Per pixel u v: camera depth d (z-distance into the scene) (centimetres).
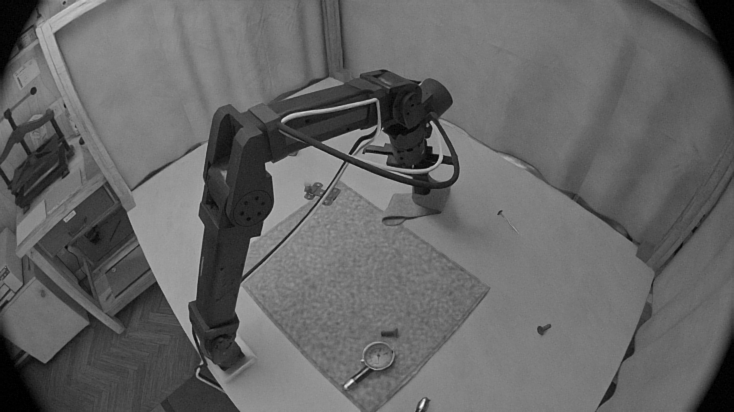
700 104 41.6
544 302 63.8
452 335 61.1
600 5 48.9
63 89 54.8
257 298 67.1
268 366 58.0
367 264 71.8
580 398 49.1
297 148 39.2
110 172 78.3
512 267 69.9
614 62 53.5
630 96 55.5
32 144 111.4
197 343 53.9
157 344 146.8
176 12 71.8
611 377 50.4
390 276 69.8
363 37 105.9
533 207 80.4
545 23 61.0
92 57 60.5
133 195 88.9
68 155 112.2
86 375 128.0
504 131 88.4
